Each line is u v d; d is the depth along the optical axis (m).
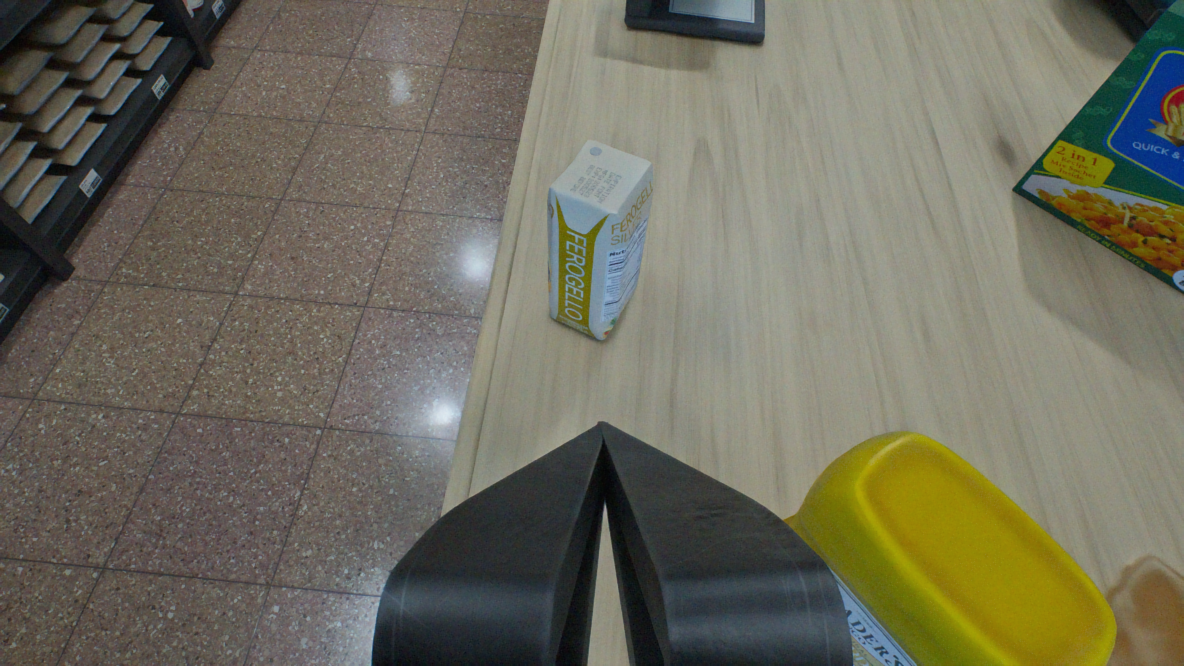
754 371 0.343
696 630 0.066
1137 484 0.316
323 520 1.213
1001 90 0.490
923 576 0.147
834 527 0.164
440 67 1.995
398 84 1.940
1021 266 0.392
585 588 0.109
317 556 1.177
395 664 0.066
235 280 1.513
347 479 1.259
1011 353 0.356
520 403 0.326
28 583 1.131
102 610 1.112
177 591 1.134
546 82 0.473
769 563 0.071
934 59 0.509
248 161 1.732
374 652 0.067
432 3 2.188
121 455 1.267
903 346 0.355
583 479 0.103
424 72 1.978
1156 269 0.388
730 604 0.067
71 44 1.513
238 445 1.288
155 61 1.786
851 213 0.411
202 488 1.237
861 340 0.357
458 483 0.302
